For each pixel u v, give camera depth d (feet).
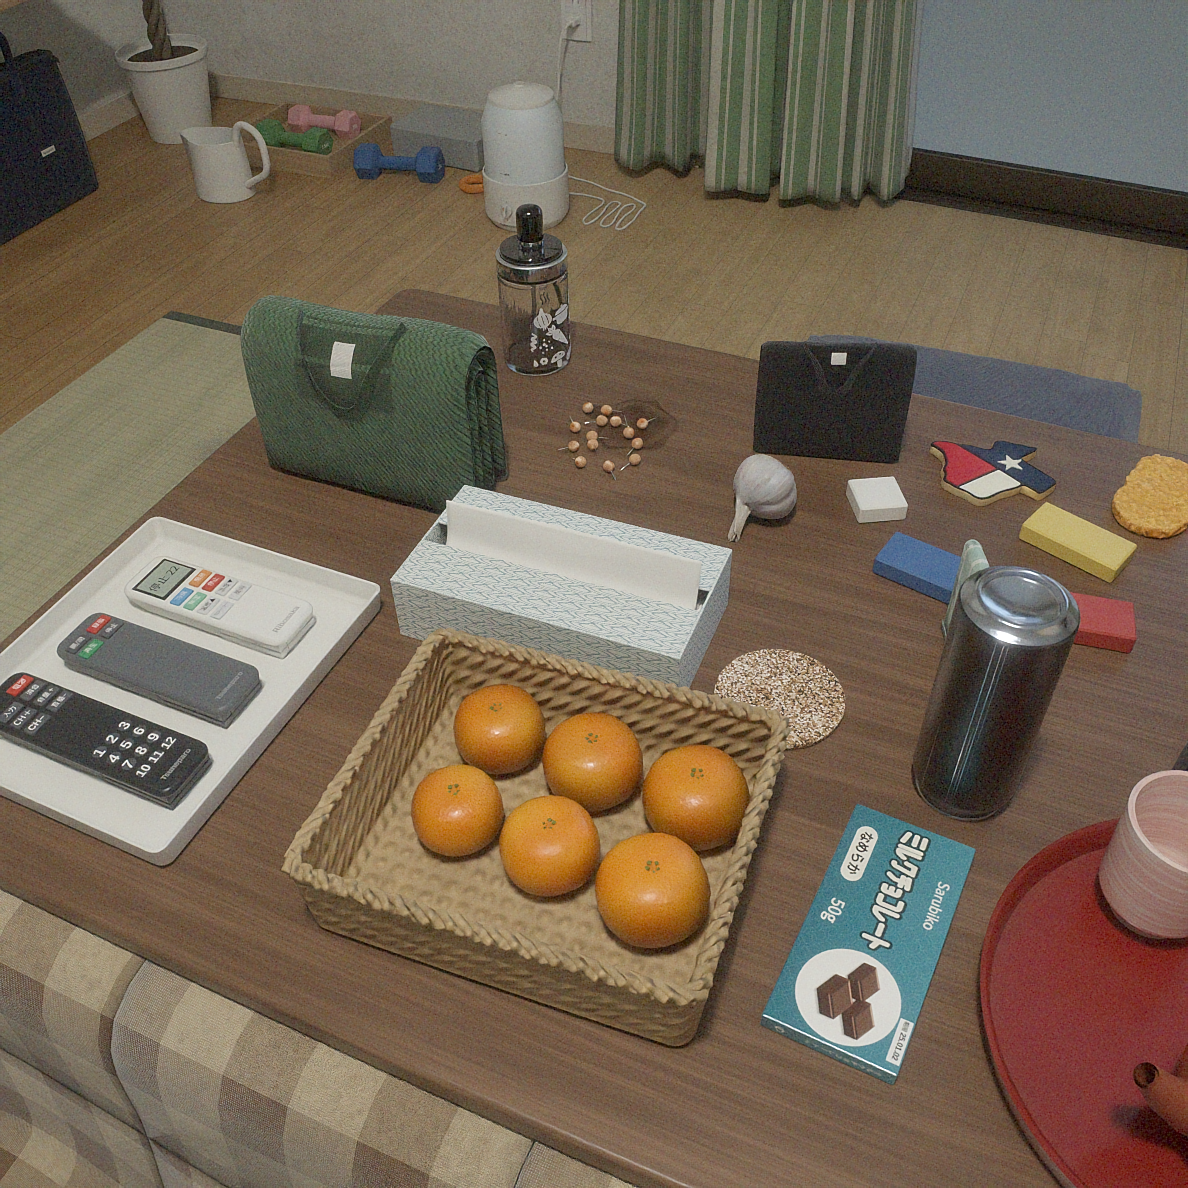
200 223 7.598
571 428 3.340
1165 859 1.911
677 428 3.363
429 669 2.429
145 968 2.200
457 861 2.255
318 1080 2.039
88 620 2.706
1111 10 6.598
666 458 3.255
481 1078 1.955
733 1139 1.870
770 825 2.331
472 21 8.090
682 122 7.573
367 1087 2.023
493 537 2.743
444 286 6.858
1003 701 2.051
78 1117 2.541
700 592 2.679
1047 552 2.931
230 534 3.045
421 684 2.405
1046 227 7.335
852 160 7.270
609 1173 1.904
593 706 2.418
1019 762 2.194
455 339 2.789
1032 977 2.048
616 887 2.040
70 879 2.261
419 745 2.448
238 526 3.069
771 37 6.816
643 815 2.328
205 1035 2.112
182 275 7.050
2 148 7.217
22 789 2.419
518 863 2.116
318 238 7.380
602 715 2.339
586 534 2.637
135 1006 2.161
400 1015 2.042
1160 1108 1.697
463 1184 1.925
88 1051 2.220
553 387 3.536
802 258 7.045
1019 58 6.983
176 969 2.156
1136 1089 1.890
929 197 7.658
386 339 2.823
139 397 6.035
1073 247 7.124
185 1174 2.370
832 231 7.316
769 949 2.126
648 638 2.477
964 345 6.265
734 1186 1.815
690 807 2.164
